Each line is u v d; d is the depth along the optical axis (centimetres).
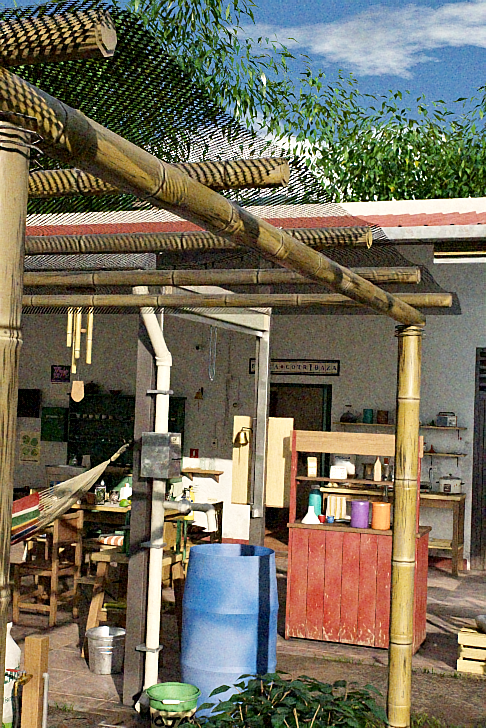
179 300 401.1
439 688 637.9
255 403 780.2
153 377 583.1
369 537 736.7
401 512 363.2
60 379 1329.5
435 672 676.7
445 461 1143.6
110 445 1296.5
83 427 1312.1
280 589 962.8
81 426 1313.2
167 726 515.2
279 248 211.1
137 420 582.0
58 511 599.5
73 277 341.7
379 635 730.3
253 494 776.9
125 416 1287.1
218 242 250.2
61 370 1329.7
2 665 114.1
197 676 548.0
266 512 1461.2
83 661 670.5
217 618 544.4
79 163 135.1
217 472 1223.7
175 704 514.1
